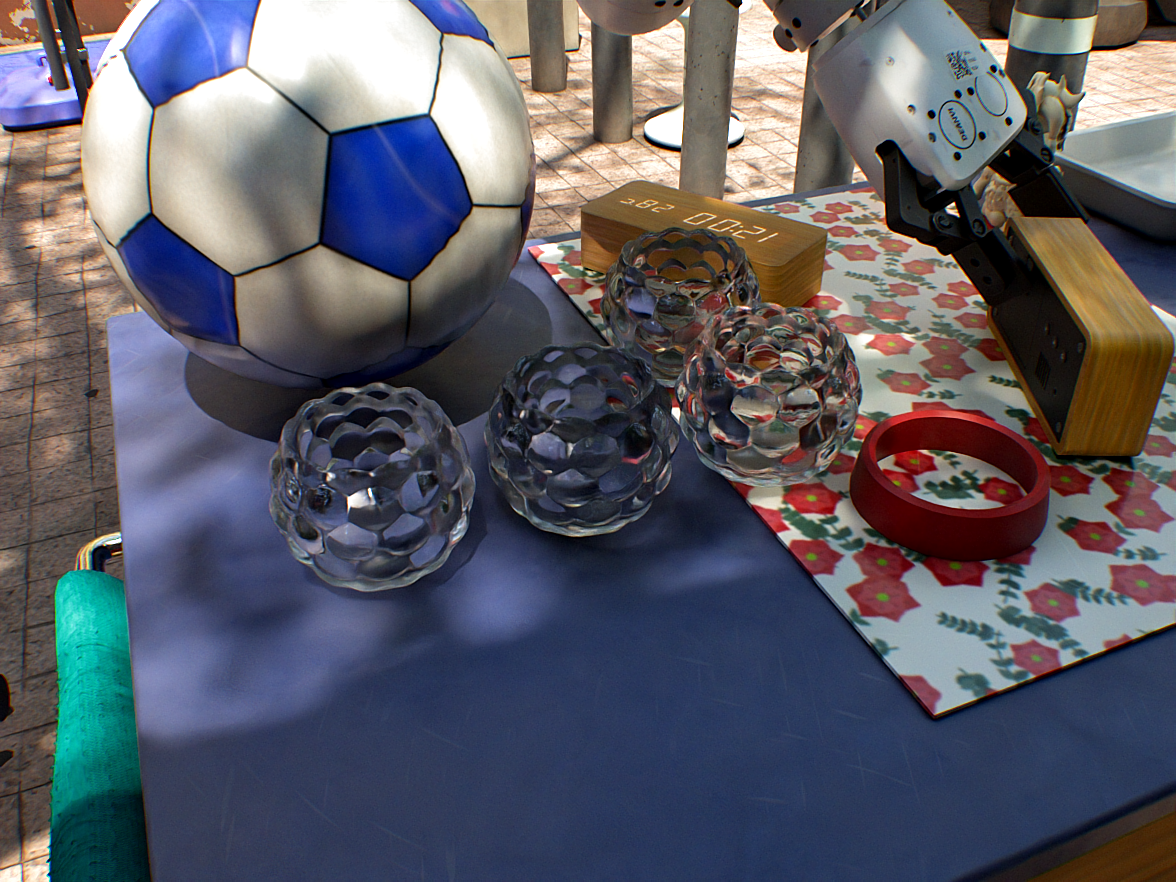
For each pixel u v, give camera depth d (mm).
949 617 447
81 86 2829
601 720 408
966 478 526
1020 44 1593
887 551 482
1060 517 499
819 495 516
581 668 430
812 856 358
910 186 569
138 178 447
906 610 450
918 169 569
